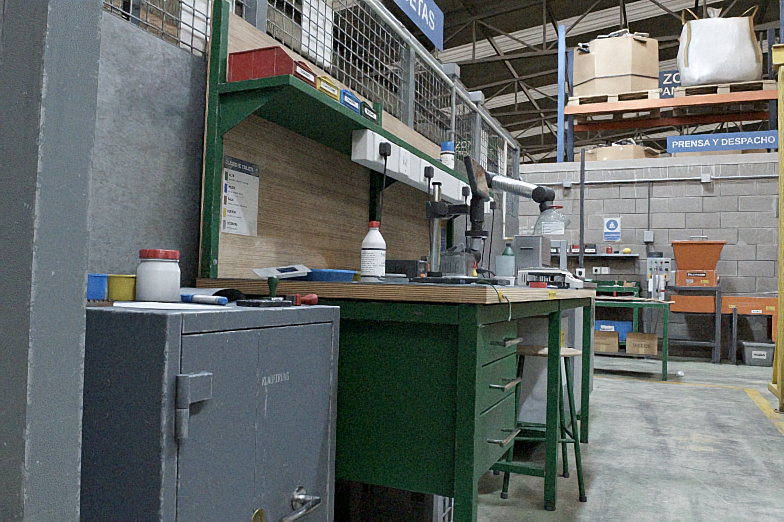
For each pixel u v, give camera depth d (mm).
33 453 325
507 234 4540
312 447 1149
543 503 2230
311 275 1699
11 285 331
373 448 1318
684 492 2376
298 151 1873
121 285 1157
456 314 1215
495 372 1439
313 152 1954
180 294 1223
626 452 2966
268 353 1017
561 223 8216
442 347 1264
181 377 813
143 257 1128
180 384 812
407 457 1285
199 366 863
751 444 3159
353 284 1300
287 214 1823
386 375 1313
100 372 851
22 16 338
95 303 906
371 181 2329
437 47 3175
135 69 1320
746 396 4665
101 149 1243
